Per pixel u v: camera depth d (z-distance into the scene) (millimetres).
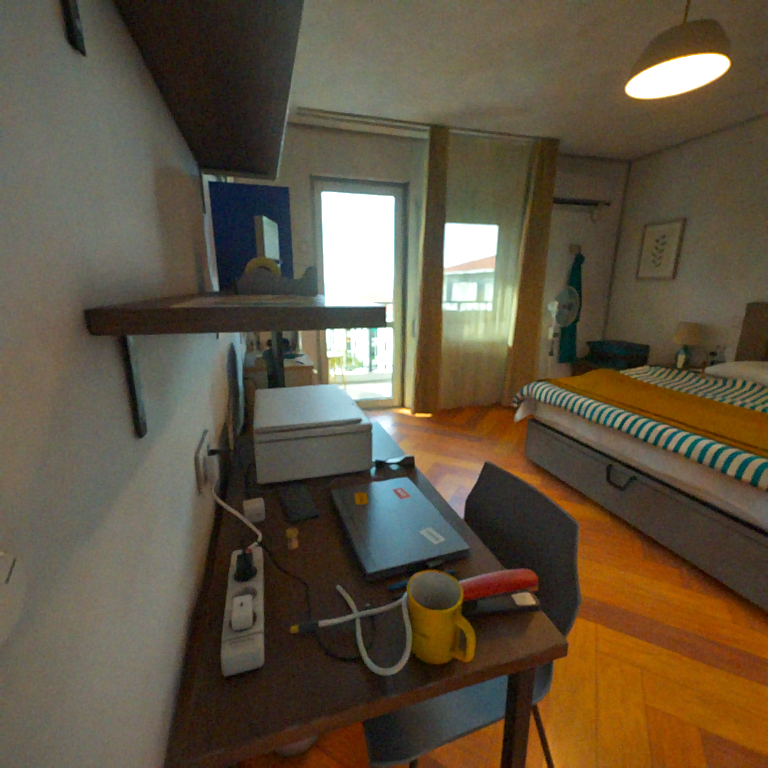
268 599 699
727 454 1649
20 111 273
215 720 510
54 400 285
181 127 870
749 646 1482
